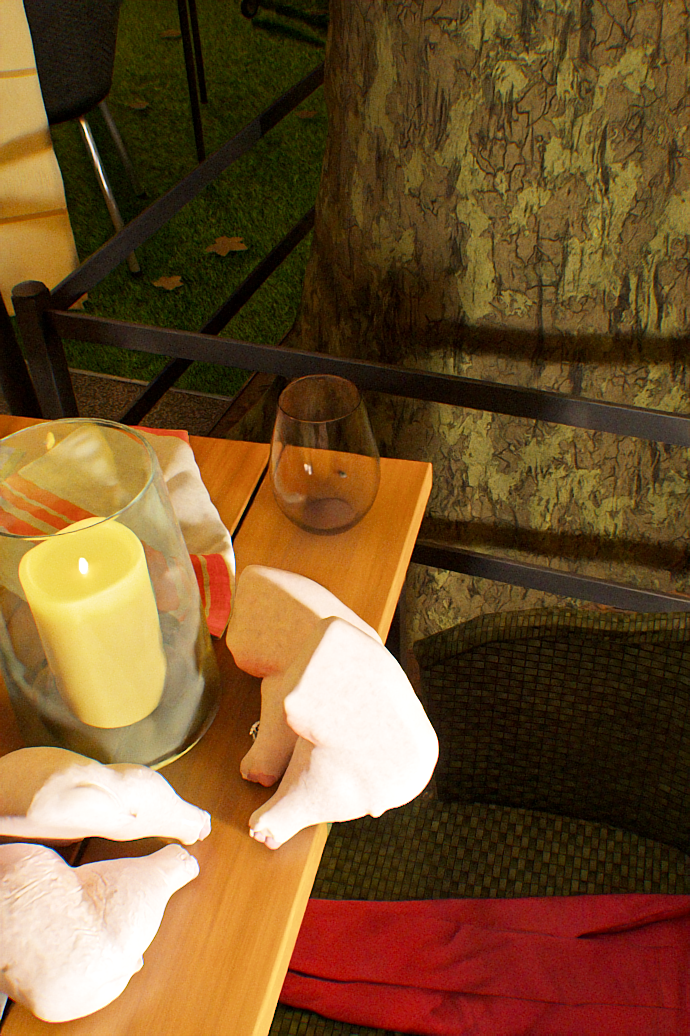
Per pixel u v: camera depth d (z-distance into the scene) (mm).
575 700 965
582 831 993
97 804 575
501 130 1423
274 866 641
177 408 2329
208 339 1429
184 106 3779
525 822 1003
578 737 981
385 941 905
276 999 599
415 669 1720
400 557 844
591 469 1721
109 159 3420
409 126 1495
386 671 634
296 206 3111
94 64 2504
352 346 1788
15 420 1010
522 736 994
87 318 1483
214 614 790
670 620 907
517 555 1781
